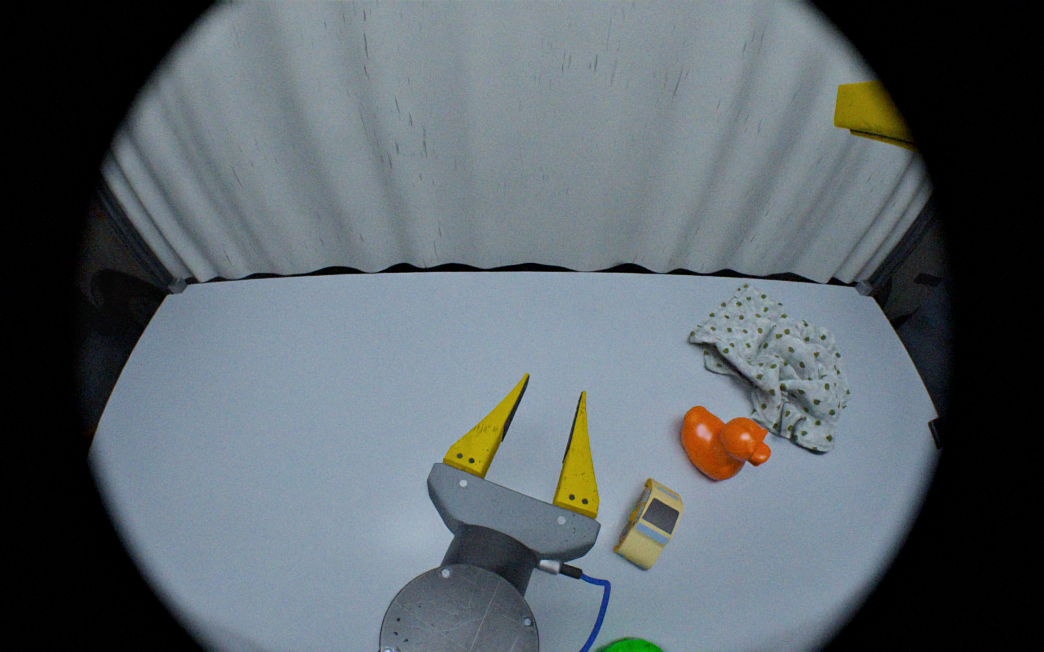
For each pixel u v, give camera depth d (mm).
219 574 253
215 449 347
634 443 372
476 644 89
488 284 533
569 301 512
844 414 380
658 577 280
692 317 495
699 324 480
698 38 275
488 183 431
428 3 255
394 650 82
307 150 374
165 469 318
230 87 286
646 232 514
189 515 288
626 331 476
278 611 243
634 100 331
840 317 503
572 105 349
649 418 392
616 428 384
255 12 221
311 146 366
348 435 374
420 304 506
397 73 314
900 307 865
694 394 411
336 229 489
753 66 280
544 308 502
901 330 1390
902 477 303
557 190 446
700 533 305
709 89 317
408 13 263
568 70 316
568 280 541
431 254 539
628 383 423
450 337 467
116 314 940
